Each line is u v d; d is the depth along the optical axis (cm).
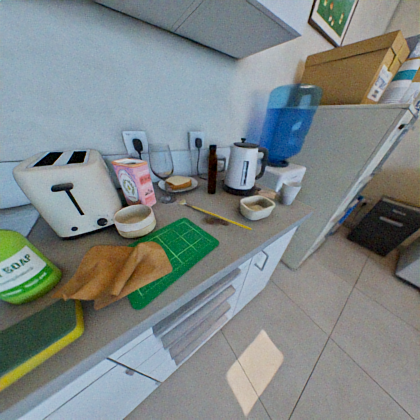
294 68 90.0
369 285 125.2
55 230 34.5
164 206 53.6
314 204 100.5
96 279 24.8
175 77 56.7
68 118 45.8
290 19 41.3
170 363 55.8
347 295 116.6
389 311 108.0
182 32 48.8
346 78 73.5
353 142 75.2
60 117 44.7
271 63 78.7
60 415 27.6
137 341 31.0
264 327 95.1
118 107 51.4
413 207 132.1
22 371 17.5
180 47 53.1
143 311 24.5
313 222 104.7
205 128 74.9
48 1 34.7
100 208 36.9
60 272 28.6
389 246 146.7
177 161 74.0
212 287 37.1
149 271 29.3
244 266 49.6
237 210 54.1
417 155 135.6
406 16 120.2
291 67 88.2
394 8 121.4
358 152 74.8
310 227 107.7
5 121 39.4
